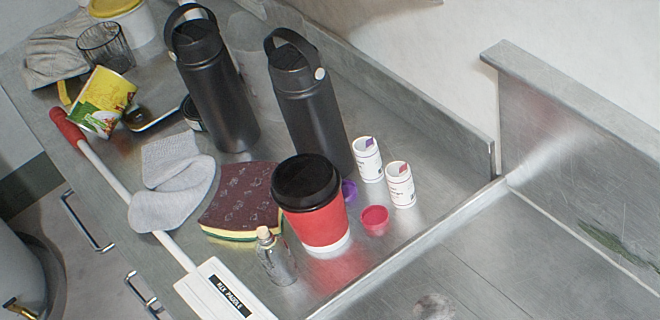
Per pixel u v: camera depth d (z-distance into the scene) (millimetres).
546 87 707
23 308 1691
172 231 936
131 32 1134
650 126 677
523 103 790
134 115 1041
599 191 800
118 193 962
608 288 862
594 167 775
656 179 710
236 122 967
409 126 1040
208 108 929
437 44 861
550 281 867
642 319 839
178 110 1070
